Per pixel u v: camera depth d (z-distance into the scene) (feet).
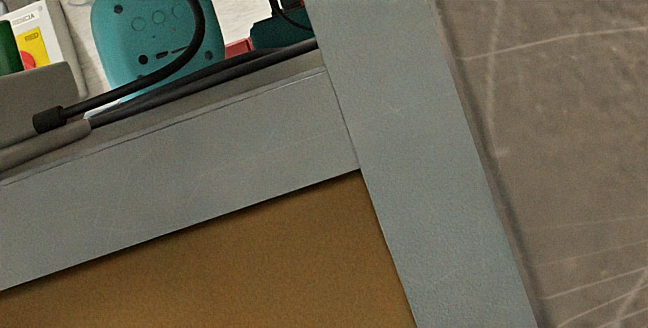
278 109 1.168
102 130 1.769
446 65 1.171
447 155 1.180
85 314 1.452
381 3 1.158
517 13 0.318
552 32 0.319
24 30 6.477
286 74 1.245
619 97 0.323
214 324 1.470
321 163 1.177
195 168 1.165
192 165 1.165
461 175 1.184
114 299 1.454
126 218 1.164
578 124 0.323
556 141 0.322
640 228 0.327
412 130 1.174
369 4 1.157
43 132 1.573
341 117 1.174
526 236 0.324
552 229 0.325
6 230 1.152
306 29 3.409
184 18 2.499
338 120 1.175
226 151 1.167
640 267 0.328
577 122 0.322
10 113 1.501
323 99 1.171
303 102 1.169
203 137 1.163
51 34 6.497
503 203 0.326
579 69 0.321
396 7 1.160
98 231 1.162
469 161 1.183
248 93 1.163
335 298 1.481
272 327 1.477
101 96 1.573
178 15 2.492
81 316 1.452
